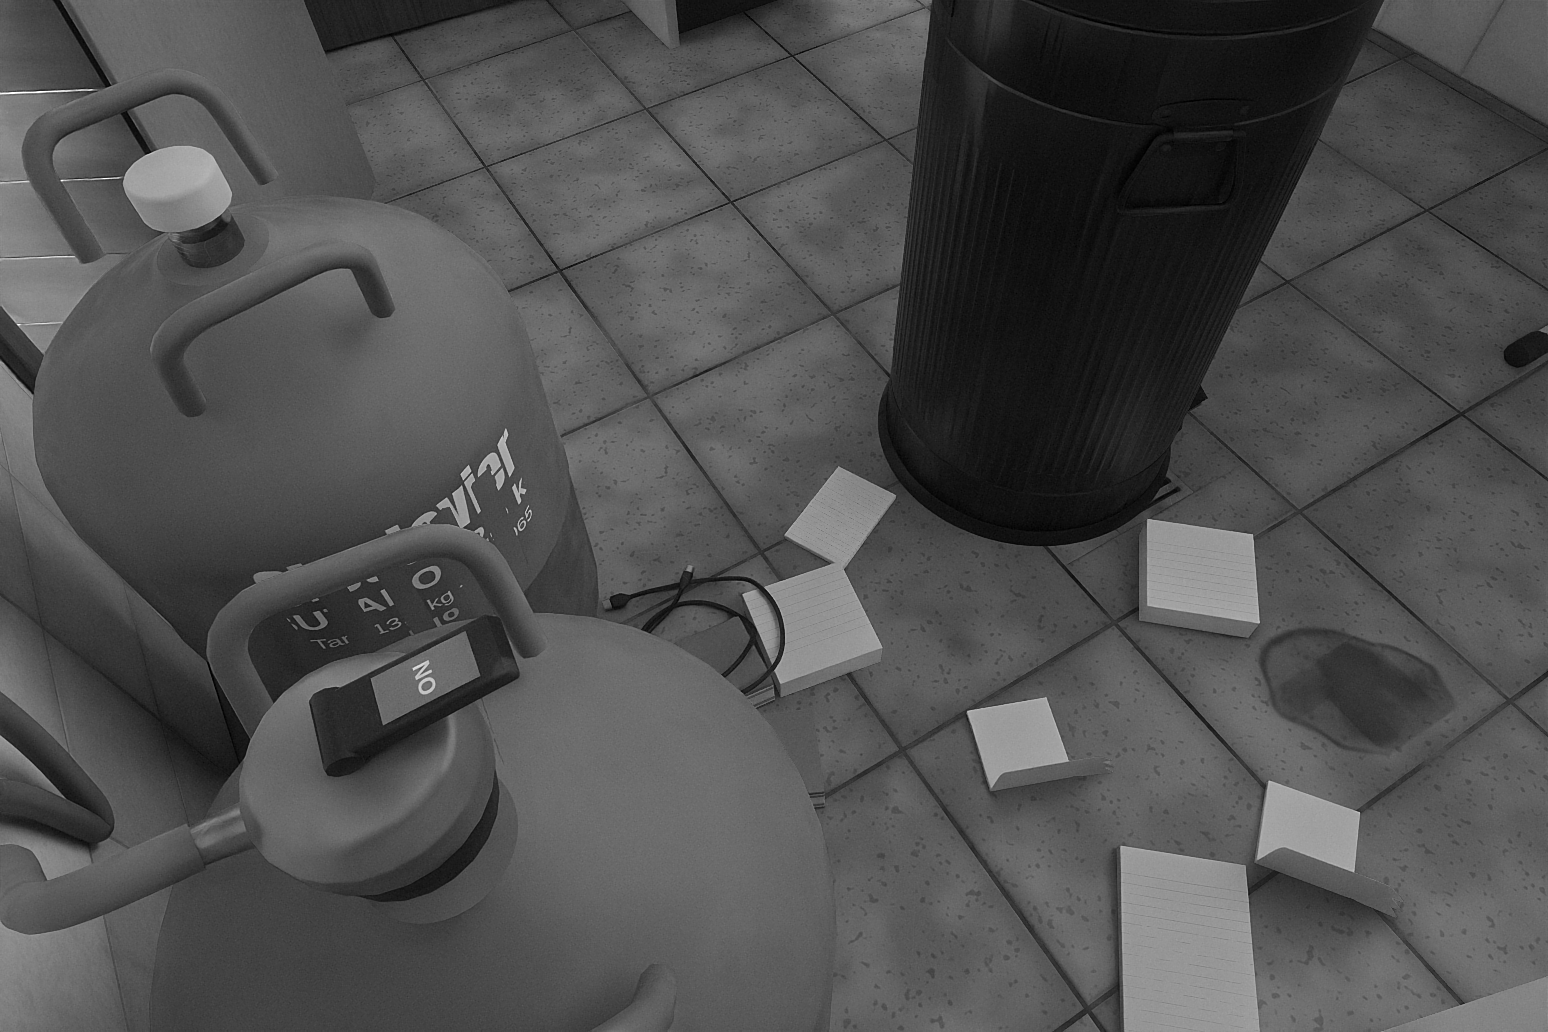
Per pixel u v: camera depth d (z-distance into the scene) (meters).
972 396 0.913
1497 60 1.425
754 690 0.911
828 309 1.241
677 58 1.553
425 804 0.292
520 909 0.365
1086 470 0.949
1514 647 0.961
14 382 0.843
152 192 0.510
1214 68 0.619
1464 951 0.811
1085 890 0.845
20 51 0.813
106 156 0.893
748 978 0.396
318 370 0.555
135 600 0.869
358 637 0.634
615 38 1.589
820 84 1.505
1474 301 1.220
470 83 1.529
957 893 0.846
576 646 0.473
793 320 1.229
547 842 0.378
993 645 0.975
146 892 0.296
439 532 0.396
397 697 0.289
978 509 1.028
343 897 0.368
